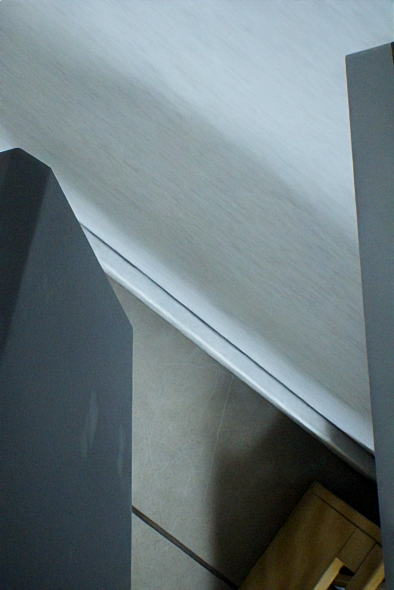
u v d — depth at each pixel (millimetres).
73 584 83
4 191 93
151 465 1118
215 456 1126
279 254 430
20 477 79
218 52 251
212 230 495
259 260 478
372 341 67
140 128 398
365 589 955
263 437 1131
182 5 239
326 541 1048
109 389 99
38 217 93
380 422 62
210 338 1028
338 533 1039
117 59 326
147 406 1116
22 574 76
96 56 343
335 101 225
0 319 83
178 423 1120
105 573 89
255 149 307
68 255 97
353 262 349
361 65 89
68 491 86
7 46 439
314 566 1039
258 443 1131
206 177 393
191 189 437
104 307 102
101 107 415
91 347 97
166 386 1117
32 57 422
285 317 589
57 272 94
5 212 92
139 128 399
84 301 98
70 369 92
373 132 82
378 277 71
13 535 76
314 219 333
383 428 62
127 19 279
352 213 296
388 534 57
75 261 98
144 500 1119
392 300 69
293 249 400
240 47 237
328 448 1127
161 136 384
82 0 294
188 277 763
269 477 1134
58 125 539
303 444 1137
